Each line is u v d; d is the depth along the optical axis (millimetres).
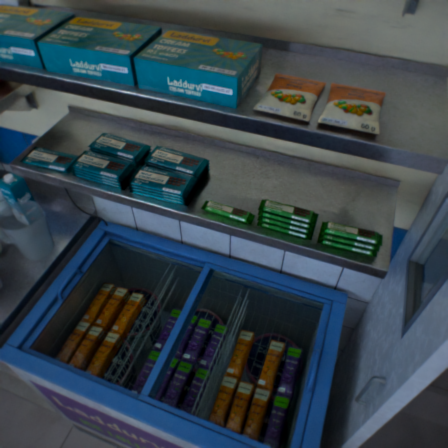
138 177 958
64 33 766
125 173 975
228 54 703
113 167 984
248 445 1054
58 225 1519
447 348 619
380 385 911
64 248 1447
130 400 1120
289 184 1000
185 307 1327
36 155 1064
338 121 651
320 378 1163
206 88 681
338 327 1274
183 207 945
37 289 1361
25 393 1844
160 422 1081
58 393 1266
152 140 1126
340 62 811
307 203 954
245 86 701
